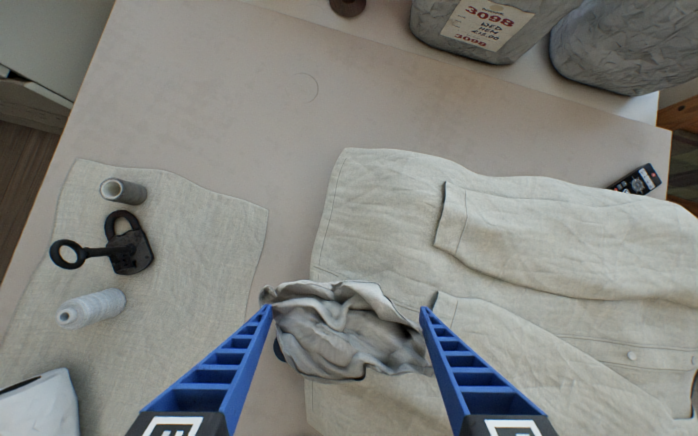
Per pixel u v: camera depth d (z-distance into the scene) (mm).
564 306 329
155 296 429
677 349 326
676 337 329
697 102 556
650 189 523
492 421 95
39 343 406
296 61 496
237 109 475
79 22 605
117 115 454
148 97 462
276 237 458
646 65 487
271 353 438
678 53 447
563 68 554
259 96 482
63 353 408
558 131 534
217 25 488
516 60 577
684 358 324
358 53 510
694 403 1383
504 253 332
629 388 313
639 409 306
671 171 759
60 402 359
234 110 475
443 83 521
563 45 531
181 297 433
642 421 302
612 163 539
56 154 438
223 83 478
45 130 1099
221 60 482
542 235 337
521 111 531
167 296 431
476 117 520
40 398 341
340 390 344
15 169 1186
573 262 331
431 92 516
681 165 722
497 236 324
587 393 318
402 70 515
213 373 115
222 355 124
